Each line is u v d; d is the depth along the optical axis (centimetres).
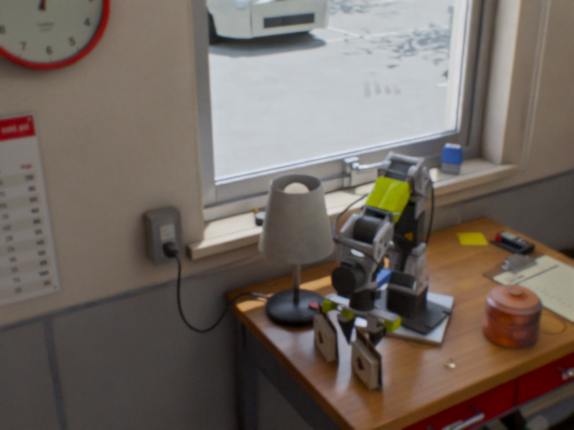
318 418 153.4
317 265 192.4
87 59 142.8
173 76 153.4
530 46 206.5
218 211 181.8
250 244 175.7
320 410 151.7
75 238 154.7
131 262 163.7
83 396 169.3
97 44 142.8
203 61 167.1
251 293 175.9
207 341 182.8
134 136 153.6
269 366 171.0
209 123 173.4
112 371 171.1
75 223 153.5
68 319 160.3
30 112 140.5
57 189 148.8
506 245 201.8
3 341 154.1
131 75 148.6
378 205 142.4
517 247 199.4
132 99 150.5
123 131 151.9
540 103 217.2
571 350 161.5
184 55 153.1
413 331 161.4
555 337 161.4
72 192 150.7
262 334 163.6
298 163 193.0
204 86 169.4
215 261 175.7
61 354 162.5
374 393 143.7
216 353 185.6
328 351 152.0
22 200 145.4
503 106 211.4
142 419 180.7
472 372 149.8
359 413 138.2
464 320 167.8
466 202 214.9
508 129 213.9
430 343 159.0
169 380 180.8
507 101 209.6
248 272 181.9
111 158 152.6
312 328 164.9
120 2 142.3
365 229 138.9
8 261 148.3
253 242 175.9
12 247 147.7
